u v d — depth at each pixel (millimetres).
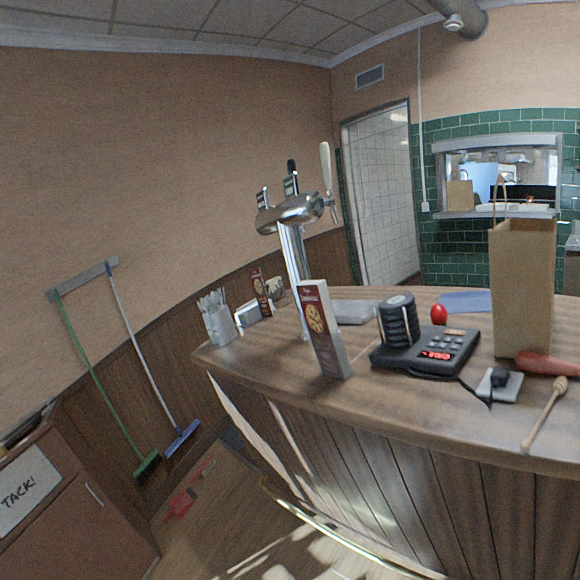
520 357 606
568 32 1546
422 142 2176
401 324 609
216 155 995
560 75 1752
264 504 1155
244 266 1559
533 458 448
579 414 525
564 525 620
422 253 2764
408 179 3725
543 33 1576
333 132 2148
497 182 554
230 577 774
